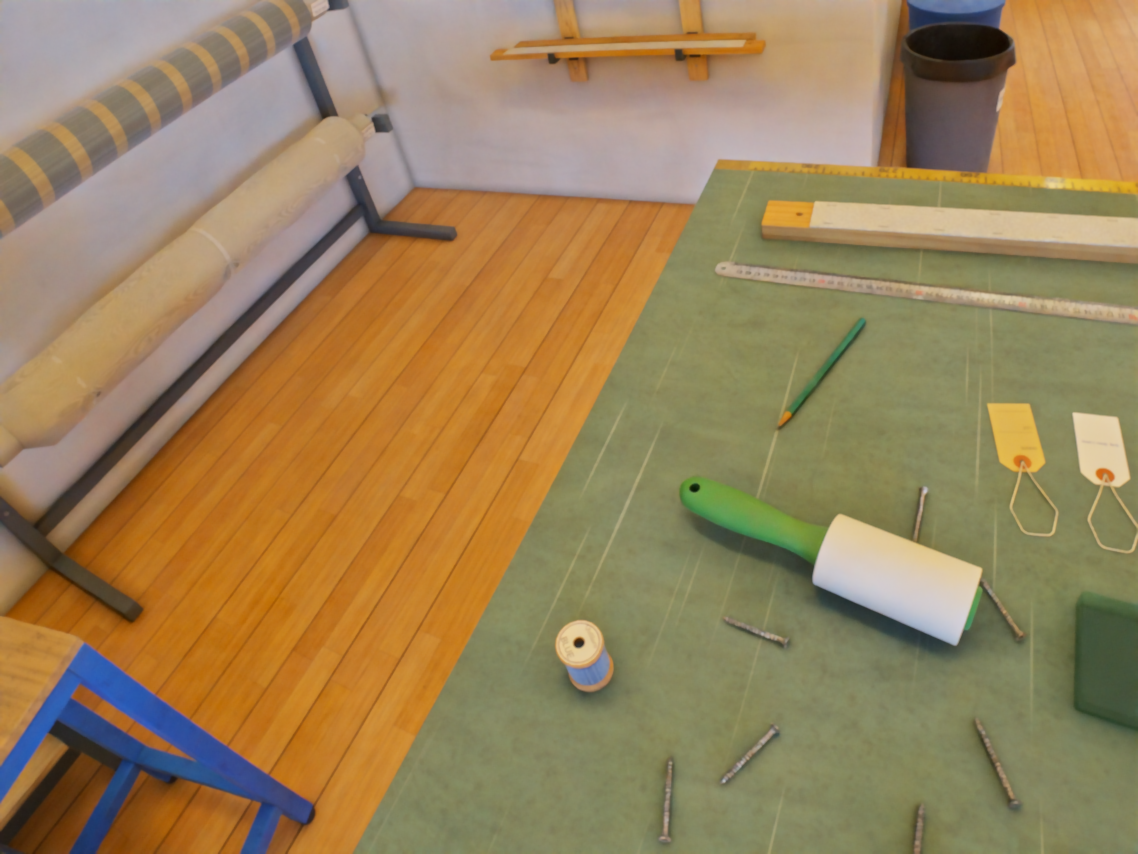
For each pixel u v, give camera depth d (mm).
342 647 1459
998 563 464
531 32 2387
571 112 2522
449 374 2101
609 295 2239
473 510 1693
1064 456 515
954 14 2310
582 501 589
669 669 462
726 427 619
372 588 1567
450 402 2007
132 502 1924
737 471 580
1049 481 502
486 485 1747
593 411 667
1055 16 3208
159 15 1950
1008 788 355
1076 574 443
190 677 1453
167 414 2102
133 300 1694
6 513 1624
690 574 516
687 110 2324
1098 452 509
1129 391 545
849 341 660
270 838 1072
